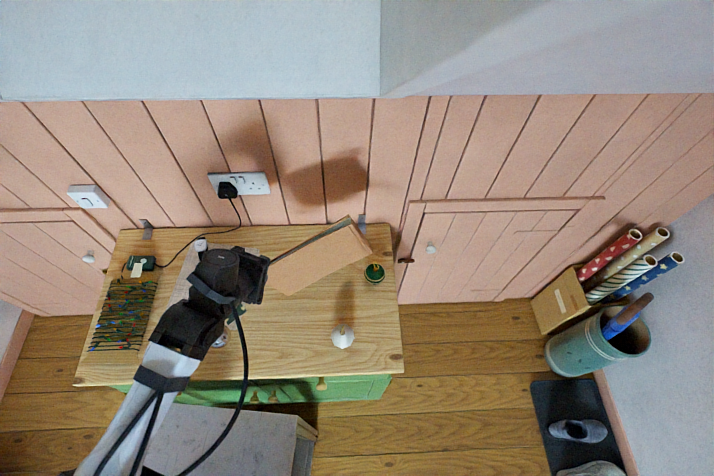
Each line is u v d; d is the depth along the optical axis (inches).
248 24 24.82
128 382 38.38
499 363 69.78
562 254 59.47
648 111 34.25
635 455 60.02
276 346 40.48
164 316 21.89
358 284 44.26
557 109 33.59
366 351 40.46
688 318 50.23
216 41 25.02
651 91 30.08
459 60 10.63
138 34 24.68
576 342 60.26
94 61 25.03
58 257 52.00
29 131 33.15
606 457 62.45
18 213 42.66
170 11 24.38
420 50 13.57
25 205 42.39
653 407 56.29
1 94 25.35
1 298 64.85
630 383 60.69
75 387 65.95
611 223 51.63
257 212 45.57
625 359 61.63
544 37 7.75
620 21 8.05
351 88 26.30
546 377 68.75
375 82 26.26
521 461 62.08
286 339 40.88
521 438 63.76
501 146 37.40
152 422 19.31
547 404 66.26
